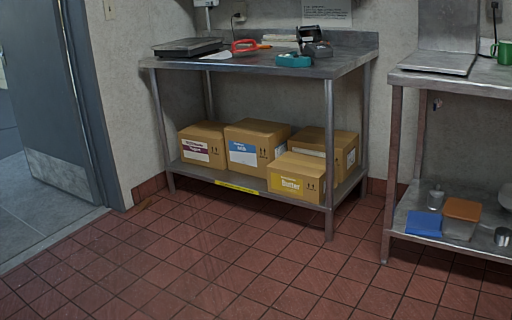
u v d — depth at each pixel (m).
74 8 1.980
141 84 2.409
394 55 2.025
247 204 2.438
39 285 1.828
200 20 2.667
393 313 1.530
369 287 1.687
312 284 1.749
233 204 2.451
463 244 1.567
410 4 1.872
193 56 2.207
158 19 2.418
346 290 1.689
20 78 2.540
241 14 2.426
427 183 2.072
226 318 1.601
